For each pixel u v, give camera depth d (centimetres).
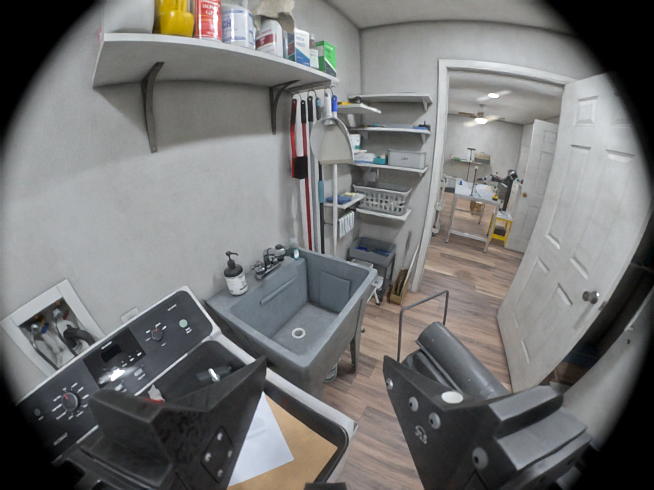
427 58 115.5
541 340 94.9
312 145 97.9
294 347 105.1
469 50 96.5
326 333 72.0
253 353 89.6
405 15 97.2
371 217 207.9
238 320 77.7
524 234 260.1
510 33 73.5
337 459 31.9
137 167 51.6
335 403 124.1
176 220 68.7
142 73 37.1
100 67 24.9
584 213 70.3
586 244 68.3
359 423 111.2
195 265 80.0
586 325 60.3
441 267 252.7
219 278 92.1
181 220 70.4
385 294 216.3
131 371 42.5
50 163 29.1
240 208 92.8
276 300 108.6
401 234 198.1
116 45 20.8
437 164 151.2
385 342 165.1
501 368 126.6
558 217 95.4
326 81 79.0
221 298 88.8
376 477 82.1
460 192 272.9
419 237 189.1
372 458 91.8
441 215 416.3
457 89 266.7
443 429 5.3
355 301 85.4
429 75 121.8
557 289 90.3
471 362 91.1
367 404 121.9
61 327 42.0
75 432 25.2
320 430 37.3
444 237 326.0
